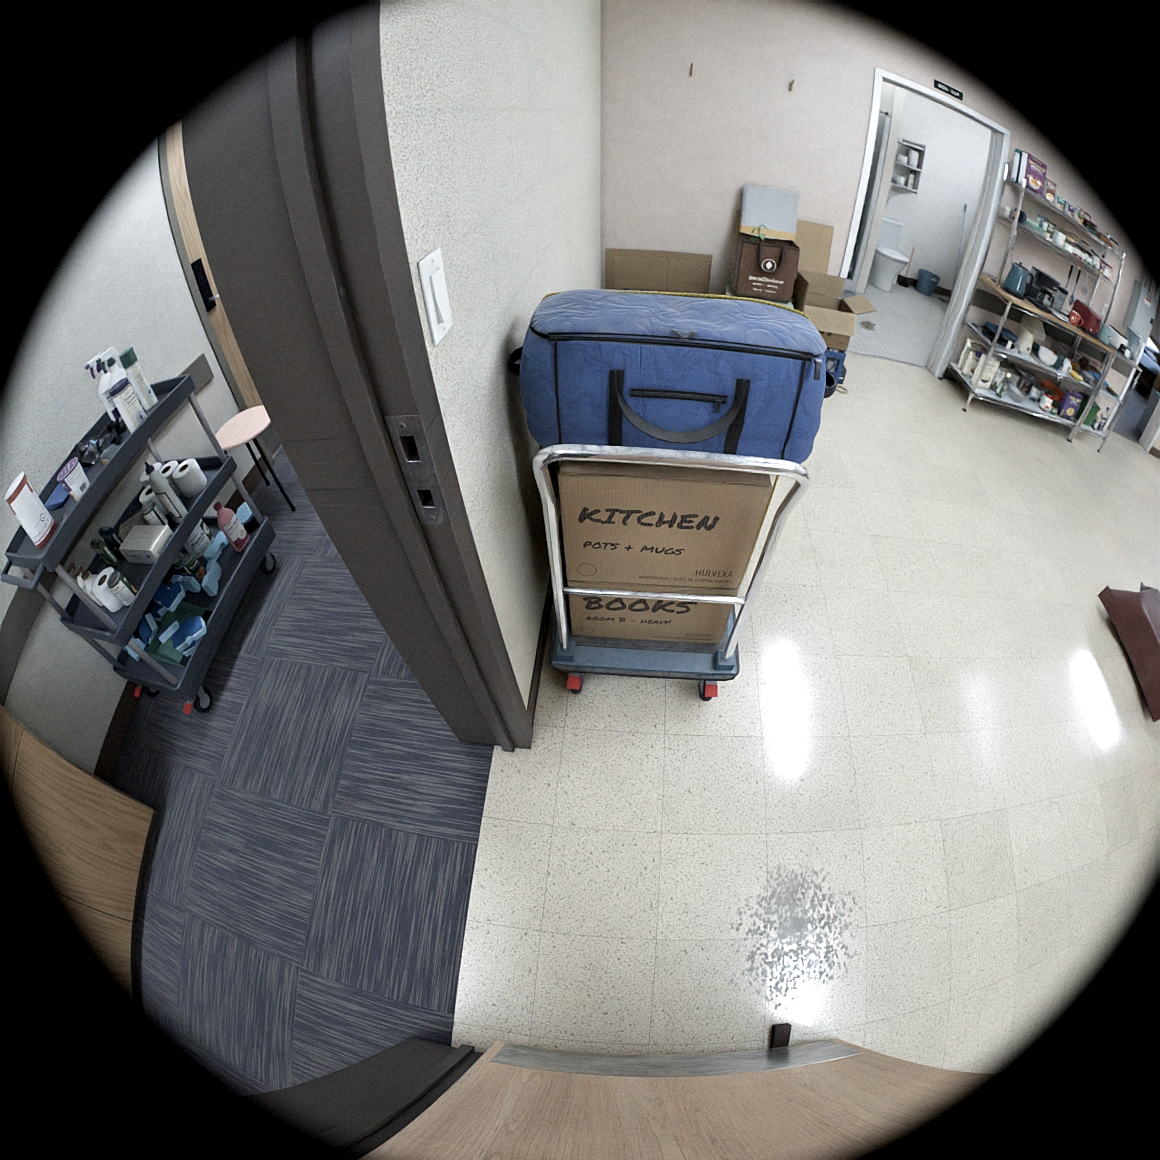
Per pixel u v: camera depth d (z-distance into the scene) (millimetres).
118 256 949
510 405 999
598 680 1579
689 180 2259
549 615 1722
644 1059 838
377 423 528
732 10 1304
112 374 1005
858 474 2230
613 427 892
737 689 1554
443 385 625
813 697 1528
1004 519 2079
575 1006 981
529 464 1245
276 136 252
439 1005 961
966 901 1061
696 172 2214
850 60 1416
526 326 1056
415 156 404
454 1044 892
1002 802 1241
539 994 1000
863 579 1829
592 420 886
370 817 1281
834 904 1122
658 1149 374
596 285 2601
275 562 1854
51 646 988
